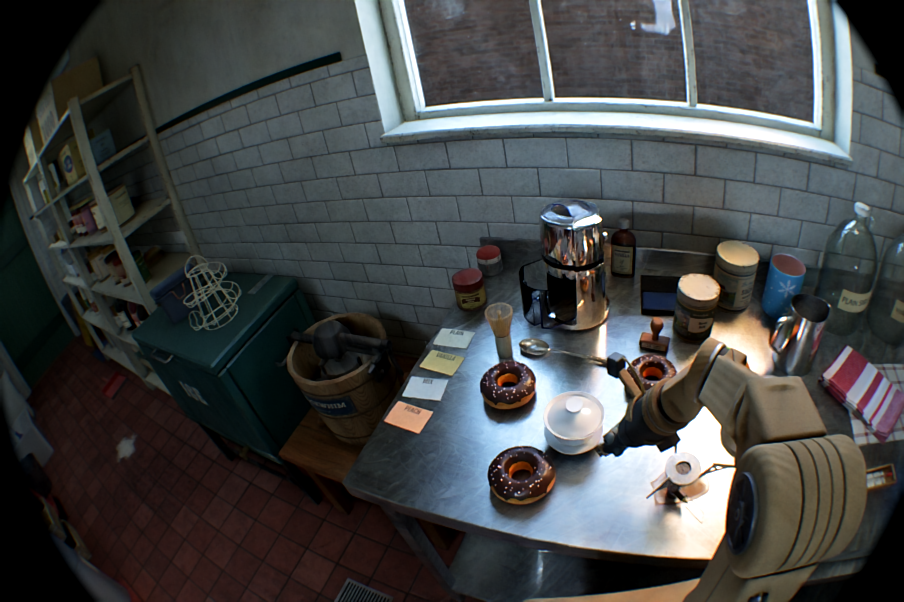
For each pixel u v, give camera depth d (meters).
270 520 1.588
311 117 1.147
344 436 1.292
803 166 0.728
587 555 0.561
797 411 0.188
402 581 1.332
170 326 1.363
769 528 0.136
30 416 1.893
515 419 0.766
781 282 0.766
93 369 2.776
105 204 1.248
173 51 1.133
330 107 1.106
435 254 1.298
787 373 0.687
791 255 0.865
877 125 0.550
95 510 1.572
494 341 0.942
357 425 1.247
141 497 1.684
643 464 0.636
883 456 0.453
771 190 0.802
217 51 1.089
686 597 0.242
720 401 0.269
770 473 0.151
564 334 0.921
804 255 0.846
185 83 1.213
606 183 0.976
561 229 0.800
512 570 1.143
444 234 1.243
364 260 1.421
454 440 0.751
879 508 0.383
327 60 1.008
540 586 1.081
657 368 0.754
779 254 0.809
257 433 1.315
